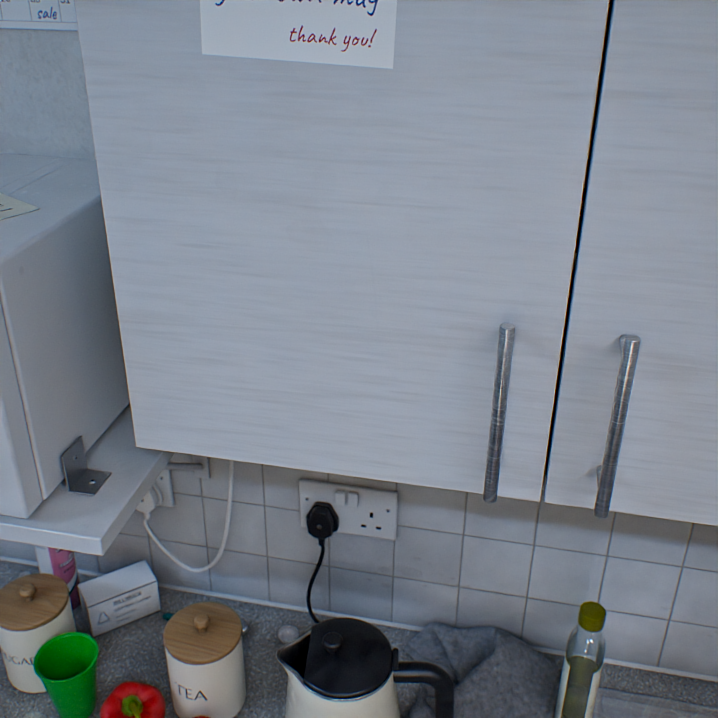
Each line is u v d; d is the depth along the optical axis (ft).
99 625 4.199
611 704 3.858
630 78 1.894
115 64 2.146
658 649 3.985
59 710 3.724
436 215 2.143
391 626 4.285
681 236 2.031
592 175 2.011
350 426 2.503
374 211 2.174
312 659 3.192
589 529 3.755
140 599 4.272
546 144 2.001
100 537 2.637
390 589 4.185
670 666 4.017
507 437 2.400
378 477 2.567
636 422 2.288
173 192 2.276
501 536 3.881
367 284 2.275
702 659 3.954
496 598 4.060
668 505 2.386
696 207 1.992
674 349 2.168
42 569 4.212
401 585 4.157
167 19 2.063
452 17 1.917
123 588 4.222
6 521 2.703
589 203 2.043
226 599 4.450
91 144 3.454
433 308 2.265
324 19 1.978
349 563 4.166
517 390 2.323
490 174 2.064
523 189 2.063
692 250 2.041
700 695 3.913
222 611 3.785
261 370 2.481
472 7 1.898
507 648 3.891
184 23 2.059
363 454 2.540
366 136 2.088
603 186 2.017
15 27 3.284
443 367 2.341
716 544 3.645
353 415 2.482
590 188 2.026
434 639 4.165
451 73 1.974
